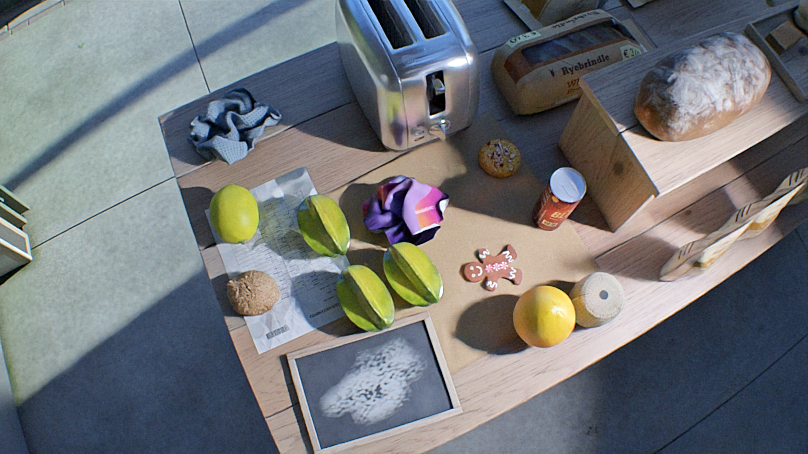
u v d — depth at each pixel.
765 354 1.579
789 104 0.727
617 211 0.808
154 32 1.992
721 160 0.687
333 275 0.822
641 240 0.847
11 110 1.876
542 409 1.532
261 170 0.881
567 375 0.774
